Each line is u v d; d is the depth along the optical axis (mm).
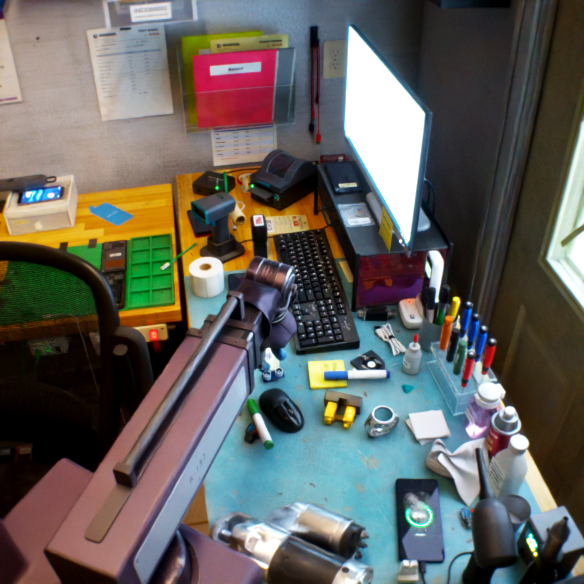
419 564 1012
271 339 1143
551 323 1438
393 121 1273
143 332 1570
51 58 1743
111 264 1675
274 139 2034
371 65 1365
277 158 1879
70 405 1428
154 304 1545
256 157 2060
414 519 1074
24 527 830
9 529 827
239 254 1672
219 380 832
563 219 1355
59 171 1967
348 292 1560
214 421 806
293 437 1228
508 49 1398
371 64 1364
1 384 1443
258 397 1307
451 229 1891
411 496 1108
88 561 634
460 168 1766
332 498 1121
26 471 1529
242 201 1890
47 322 1381
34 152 1910
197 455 772
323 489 1136
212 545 816
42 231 1809
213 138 1993
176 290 1600
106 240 1772
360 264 1438
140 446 716
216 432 822
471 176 1702
